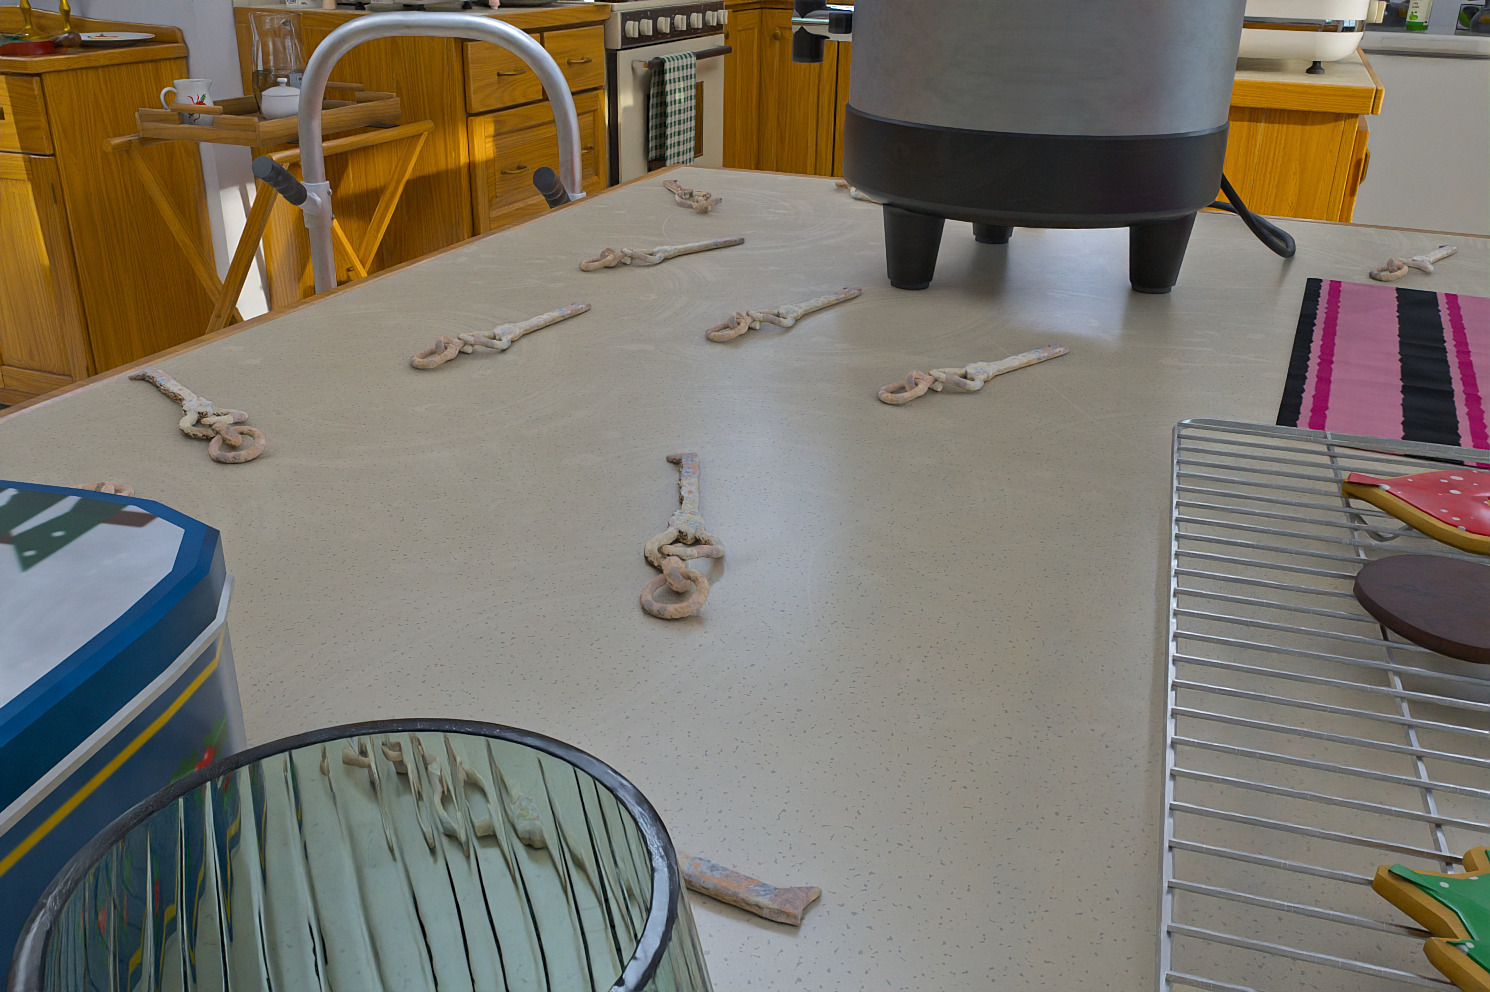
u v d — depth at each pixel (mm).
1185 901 291
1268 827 289
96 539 289
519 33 1770
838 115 4611
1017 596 423
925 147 716
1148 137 694
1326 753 345
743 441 545
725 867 292
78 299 2860
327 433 544
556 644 389
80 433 539
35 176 2761
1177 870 301
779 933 279
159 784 267
